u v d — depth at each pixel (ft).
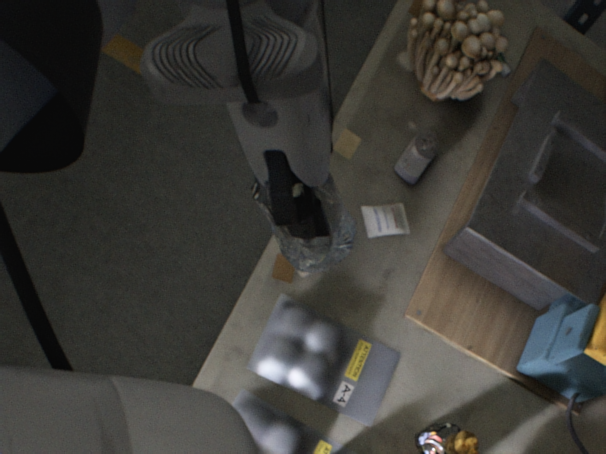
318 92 1.268
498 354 2.522
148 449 0.430
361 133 2.474
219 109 4.836
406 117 2.545
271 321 2.277
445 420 2.461
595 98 2.519
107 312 4.430
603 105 2.528
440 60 2.387
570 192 2.432
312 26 1.200
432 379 2.462
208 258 4.693
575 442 2.590
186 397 0.496
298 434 2.208
